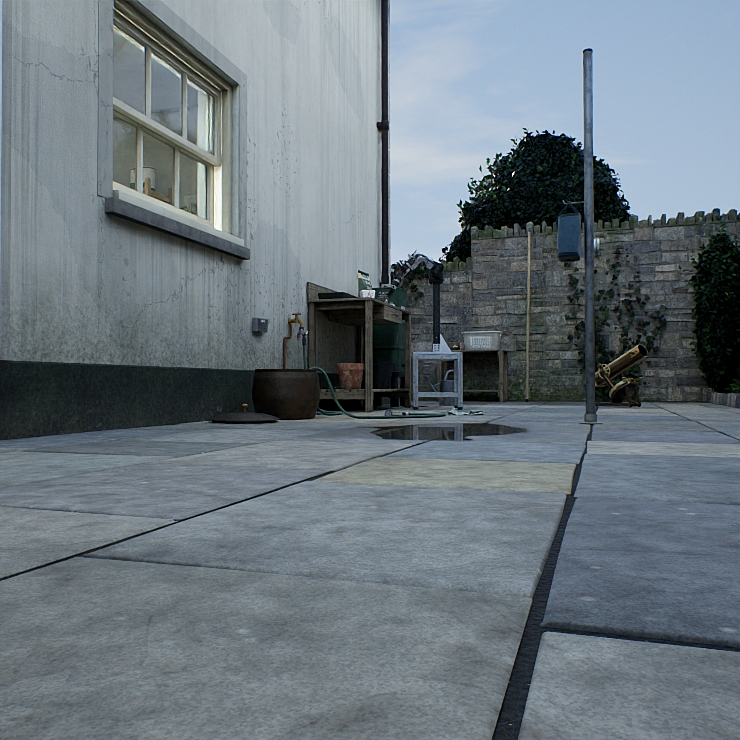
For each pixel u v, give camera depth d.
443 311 8.947
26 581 0.746
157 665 0.520
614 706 0.455
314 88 5.601
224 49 4.269
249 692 0.474
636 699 0.465
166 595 0.693
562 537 0.981
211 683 0.488
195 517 1.107
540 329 8.554
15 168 2.742
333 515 1.118
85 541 0.938
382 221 7.140
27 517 1.102
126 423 3.355
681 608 0.652
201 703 0.458
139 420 3.449
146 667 0.516
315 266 5.588
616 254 8.298
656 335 8.070
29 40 2.816
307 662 0.526
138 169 3.729
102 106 3.216
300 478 1.552
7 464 1.839
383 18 7.175
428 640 0.572
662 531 0.992
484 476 1.597
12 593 0.703
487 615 0.634
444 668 0.516
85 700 0.463
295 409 4.135
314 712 0.446
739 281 7.341
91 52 3.156
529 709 0.451
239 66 4.444
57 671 0.510
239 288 4.416
